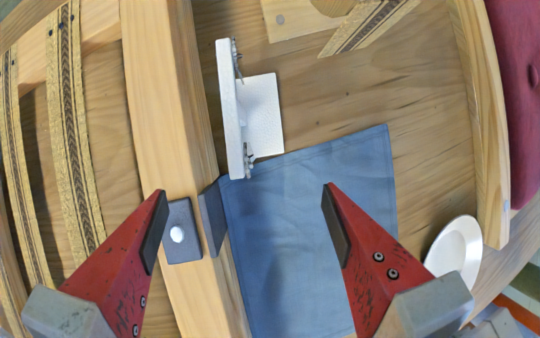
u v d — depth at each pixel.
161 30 0.176
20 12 0.265
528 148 0.174
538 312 0.348
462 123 0.242
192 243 0.167
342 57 0.249
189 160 0.174
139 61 0.176
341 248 0.081
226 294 0.189
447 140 0.243
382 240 0.069
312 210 0.246
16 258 0.257
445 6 0.245
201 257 0.167
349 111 0.248
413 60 0.246
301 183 0.247
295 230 0.246
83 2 0.179
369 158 0.245
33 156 0.260
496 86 0.192
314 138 0.248
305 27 0.236
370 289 0.060
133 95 0.176
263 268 0.247
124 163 0.254
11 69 0.179
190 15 0.237
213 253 0.166
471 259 0.226
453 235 0.236
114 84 0.256
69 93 0.176
